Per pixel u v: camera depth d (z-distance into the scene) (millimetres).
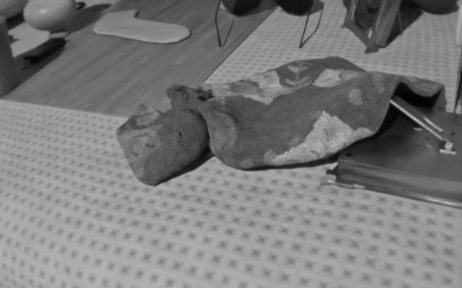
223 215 291
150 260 267
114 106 447
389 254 242
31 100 494
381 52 482
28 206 326
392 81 278
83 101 469
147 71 514
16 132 435
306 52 506
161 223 291
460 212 261
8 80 517
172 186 325
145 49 581
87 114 446
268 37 564
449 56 455
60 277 278
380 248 247
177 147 318
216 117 317
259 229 275
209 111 319
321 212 281
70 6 662
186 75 488
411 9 601
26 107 485
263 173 325
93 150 384
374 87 282
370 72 292
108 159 368
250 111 346
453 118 314
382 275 230
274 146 298
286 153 292
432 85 331
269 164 302
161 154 319
